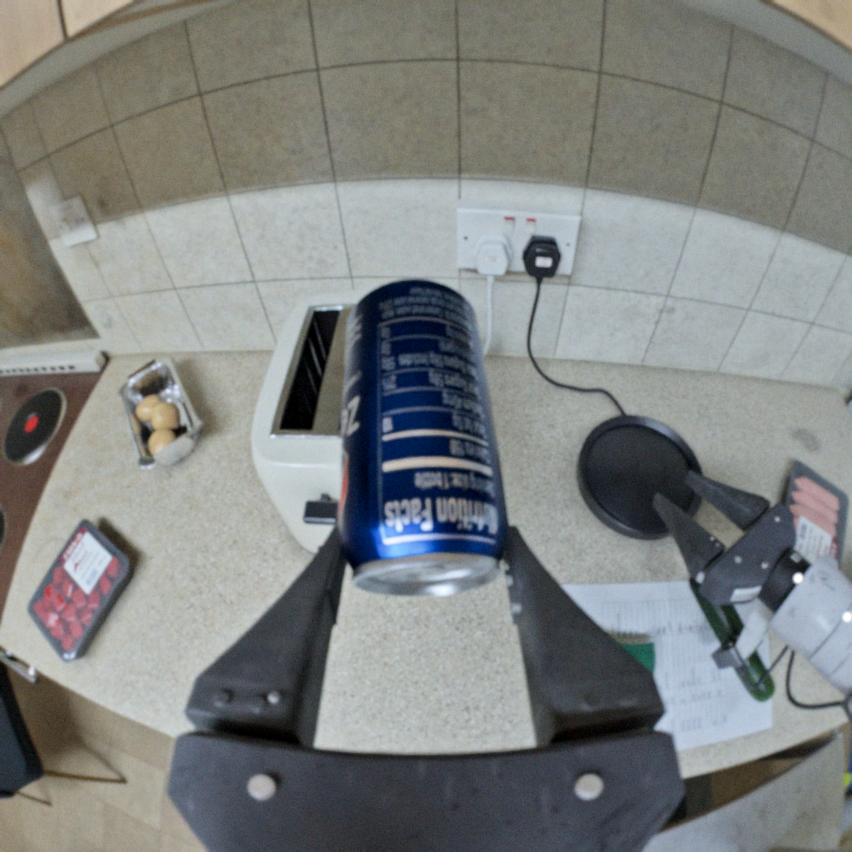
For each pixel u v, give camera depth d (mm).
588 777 72
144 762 1014
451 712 421
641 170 441
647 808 63
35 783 841
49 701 1083
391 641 471
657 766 73
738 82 311
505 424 635
